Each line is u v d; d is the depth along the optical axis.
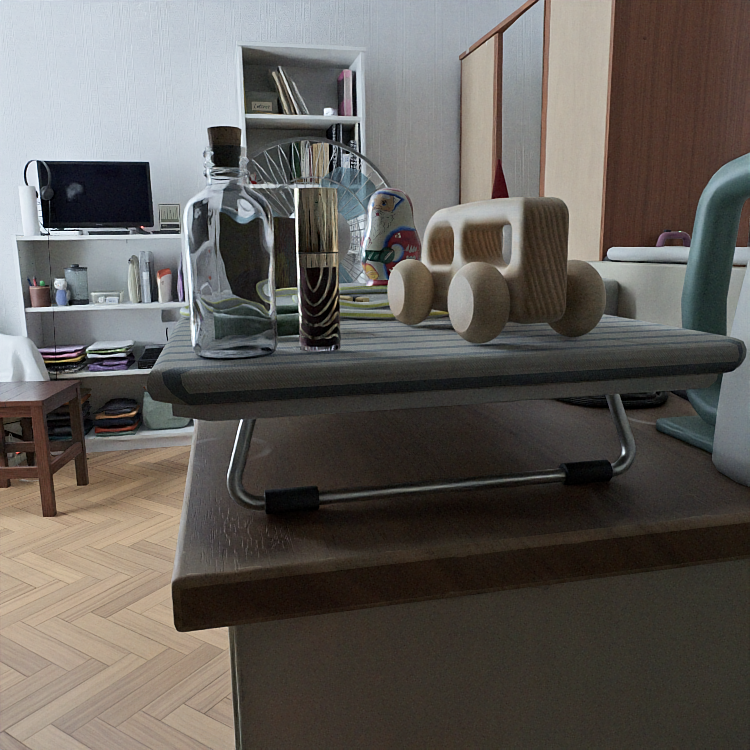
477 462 0.429
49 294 3.153
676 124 2.321
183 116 3.390
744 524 0.342
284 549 0.310
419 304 0.393
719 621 0.365
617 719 0.363
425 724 0.337
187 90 3.372
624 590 0.348
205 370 0.279
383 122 3.607
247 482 0.399
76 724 1.419
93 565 2.128
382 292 0.678
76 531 2.386
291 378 0.283
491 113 3.224
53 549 2.246
